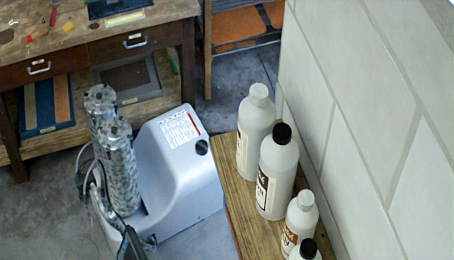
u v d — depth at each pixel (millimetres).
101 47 2686
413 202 838
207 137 2886
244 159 1272
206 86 3439
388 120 882
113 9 2646
